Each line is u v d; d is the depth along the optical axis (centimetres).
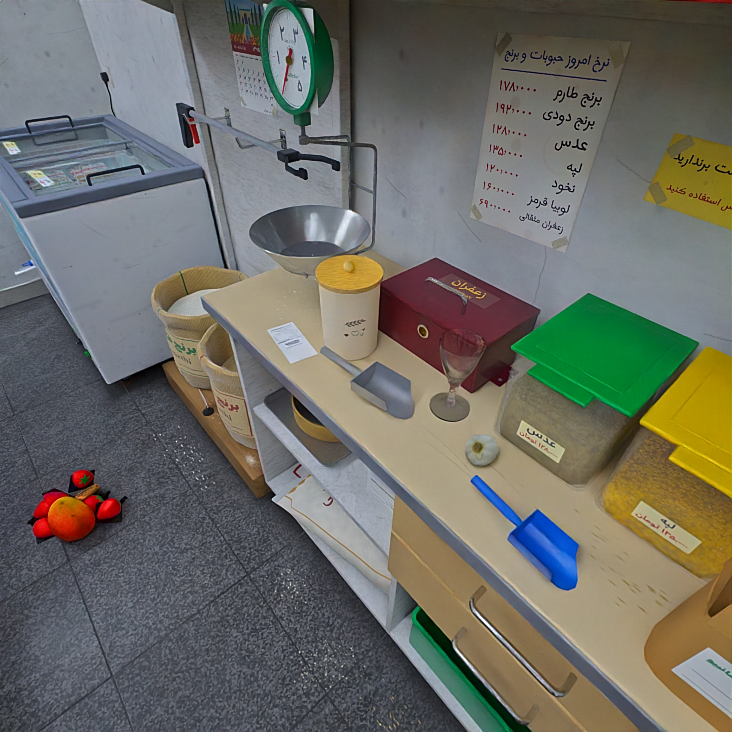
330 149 109.4
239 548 142.5
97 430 177.6
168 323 154.2
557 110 67.5
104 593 131.5
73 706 111.4
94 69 215.8
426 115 86.0
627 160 63.5
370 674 117.5
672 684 44.4
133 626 125.0
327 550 133.3
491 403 75.5
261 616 127.6
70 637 122.7
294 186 128.9
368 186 107.5
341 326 77.6
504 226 83.4
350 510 103.0
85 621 125.8
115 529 146.5
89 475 158.8
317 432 115.9
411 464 65.8
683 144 57.7
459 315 76.3
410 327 81.9
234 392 136.7
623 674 46.4
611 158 64.9
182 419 182.7
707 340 65.8
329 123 105.5
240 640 122.9
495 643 67.8
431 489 62.7
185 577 135.4
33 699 112.2
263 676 116.8
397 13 81.1
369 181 106.4
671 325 68.7
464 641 76.6
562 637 49.0
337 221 97.2
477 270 93.2
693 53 53.3
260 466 151.8
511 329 73.7
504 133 75.5
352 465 112.4
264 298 98.3
